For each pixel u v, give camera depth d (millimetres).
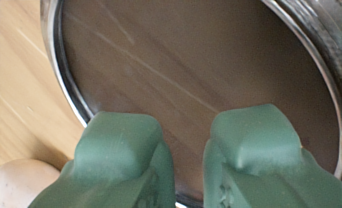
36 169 209
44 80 184
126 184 84
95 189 82
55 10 139
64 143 208
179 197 174
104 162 85
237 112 92
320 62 102
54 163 227
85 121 171
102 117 92
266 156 86
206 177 94
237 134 87
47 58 173
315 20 100
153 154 90
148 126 91
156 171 90
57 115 196
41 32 165
